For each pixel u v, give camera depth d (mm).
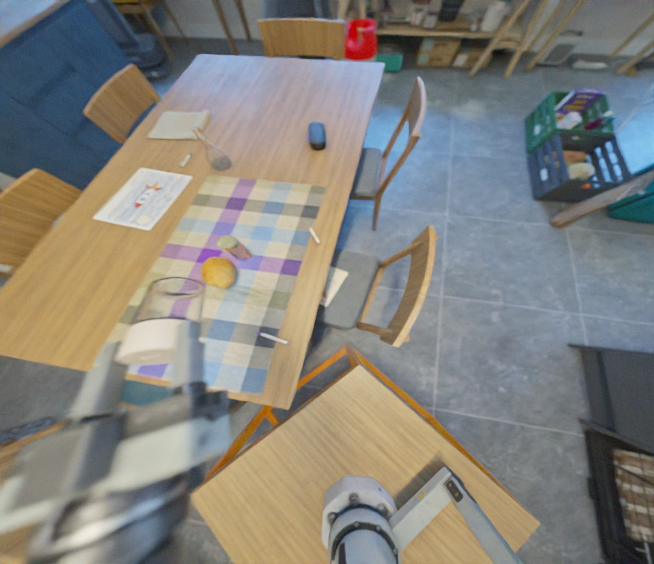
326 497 485
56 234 660
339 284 869
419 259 601
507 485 964
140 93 968
